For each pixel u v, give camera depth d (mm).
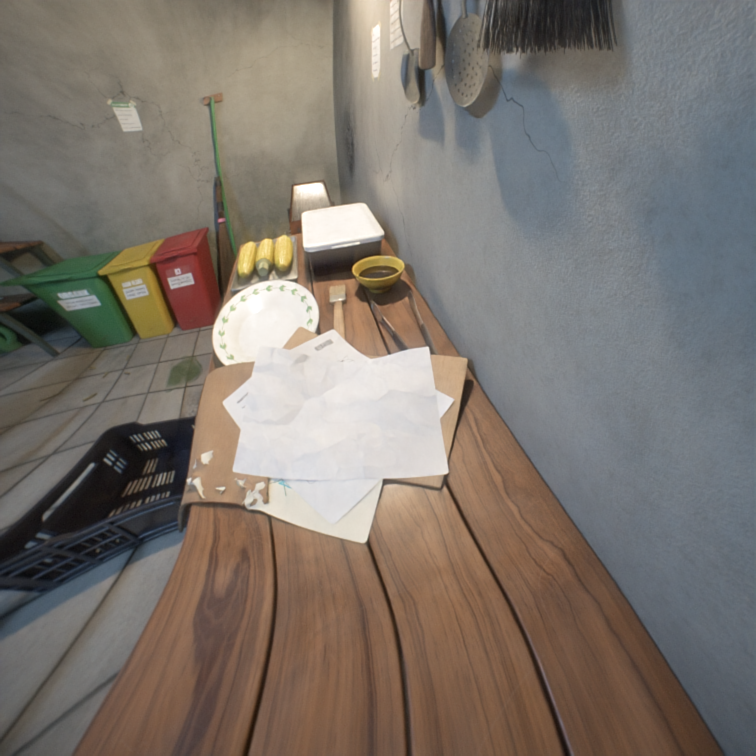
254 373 494
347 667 223
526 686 216
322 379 531
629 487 253
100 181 1559
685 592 201
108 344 1643
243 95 1710
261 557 287
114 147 1516
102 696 662
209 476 357
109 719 223
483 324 496
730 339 161
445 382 518
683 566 198
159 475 1004
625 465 258
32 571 741
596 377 288
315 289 790
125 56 1379
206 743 209
